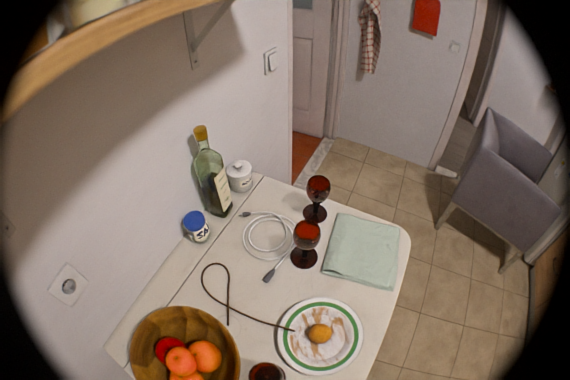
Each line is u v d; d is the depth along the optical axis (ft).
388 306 1.874
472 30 3.440
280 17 2.476
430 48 4.340
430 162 6.241
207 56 1.815
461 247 4.785
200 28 1.606
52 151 0.953
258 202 2.629
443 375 3.027
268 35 2.434
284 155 4.074
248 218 2.502
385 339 3.717
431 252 4.789
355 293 1.978
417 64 4.773
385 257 2.162
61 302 1.145
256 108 2.811
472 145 4.397
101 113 1.191
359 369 1.545
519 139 3.931
